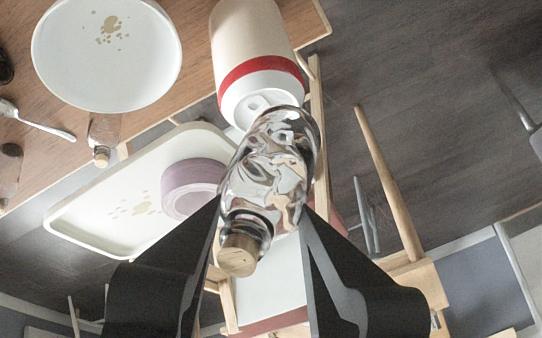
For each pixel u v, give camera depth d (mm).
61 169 587
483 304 2939
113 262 2493
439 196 2554
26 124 501
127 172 639
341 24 1372
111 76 445
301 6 445
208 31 450
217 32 389
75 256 2354
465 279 3095
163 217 765
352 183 2222
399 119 1848
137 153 607
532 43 1576
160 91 431
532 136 1603
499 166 2397
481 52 1580
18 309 2725
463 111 1882
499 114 1954
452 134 2021
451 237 3200
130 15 403
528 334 2671
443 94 1757
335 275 130
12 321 2634
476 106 1868
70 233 748
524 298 2805
